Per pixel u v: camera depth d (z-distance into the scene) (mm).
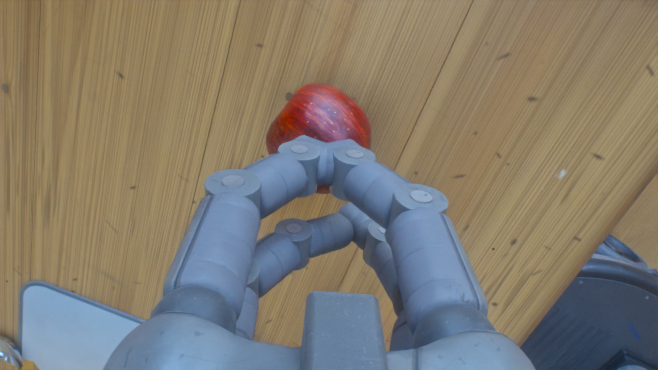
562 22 256
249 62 295
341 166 185
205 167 335
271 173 169
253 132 316
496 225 317
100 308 414
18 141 352
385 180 172
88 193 362
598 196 296
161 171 342
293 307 379
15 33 313
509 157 294
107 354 440
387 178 172
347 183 182
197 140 326
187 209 353
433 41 272
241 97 306
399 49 277
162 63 305
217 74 302
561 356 957
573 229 309
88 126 336
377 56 281
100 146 342
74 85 323
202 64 301
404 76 283
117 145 339
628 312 887
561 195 300
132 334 98
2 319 447
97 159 347
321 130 243
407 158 306
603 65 262
